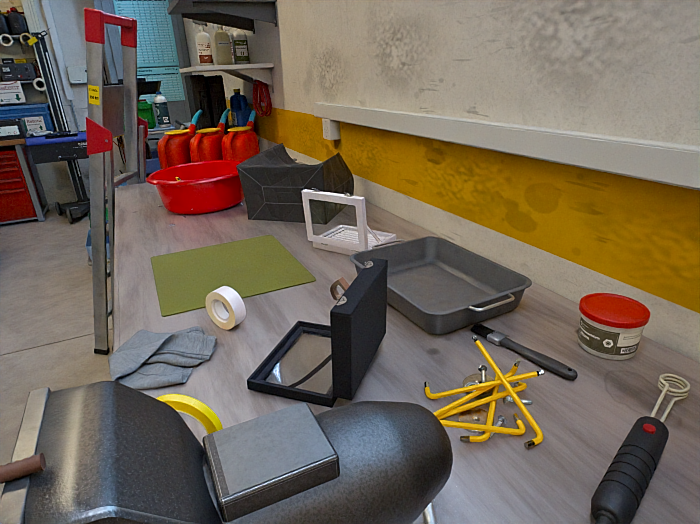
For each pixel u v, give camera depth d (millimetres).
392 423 384
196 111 3002
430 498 383
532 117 998
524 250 1103
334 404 717
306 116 2236
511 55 1014
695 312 770
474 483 570
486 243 1224
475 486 566
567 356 805
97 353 2435
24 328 2747
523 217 1083
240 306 918
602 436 631
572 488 557
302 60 2132
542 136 935
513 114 1045
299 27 2083
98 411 306
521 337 867
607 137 819
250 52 2894
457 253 1134
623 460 541
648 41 748
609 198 872
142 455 291
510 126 1013
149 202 1929
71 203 5074
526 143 977
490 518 525
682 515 516
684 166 702
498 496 551
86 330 2694
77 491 246
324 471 336
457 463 600
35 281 3395
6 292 3237
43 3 4647
